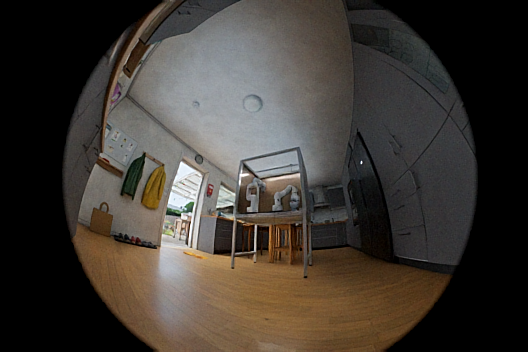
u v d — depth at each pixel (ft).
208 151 10.015
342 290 2.093
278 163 11.657
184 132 7.811
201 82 4.746
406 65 0.952
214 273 3.614
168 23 0.785
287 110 6.611
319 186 15.901
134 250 2.869
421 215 1.614
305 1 1.448
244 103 6.041
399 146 2.393
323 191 16.234
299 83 5.054
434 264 0.833
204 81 4.729
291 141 8.980
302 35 2.894
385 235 3.285
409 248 1.878
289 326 1.093
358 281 2.338
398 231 2.618
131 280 1.092
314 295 2.149
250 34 2.928
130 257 2.093
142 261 2.329
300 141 8.933
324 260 6.255
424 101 0.990
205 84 4.893
